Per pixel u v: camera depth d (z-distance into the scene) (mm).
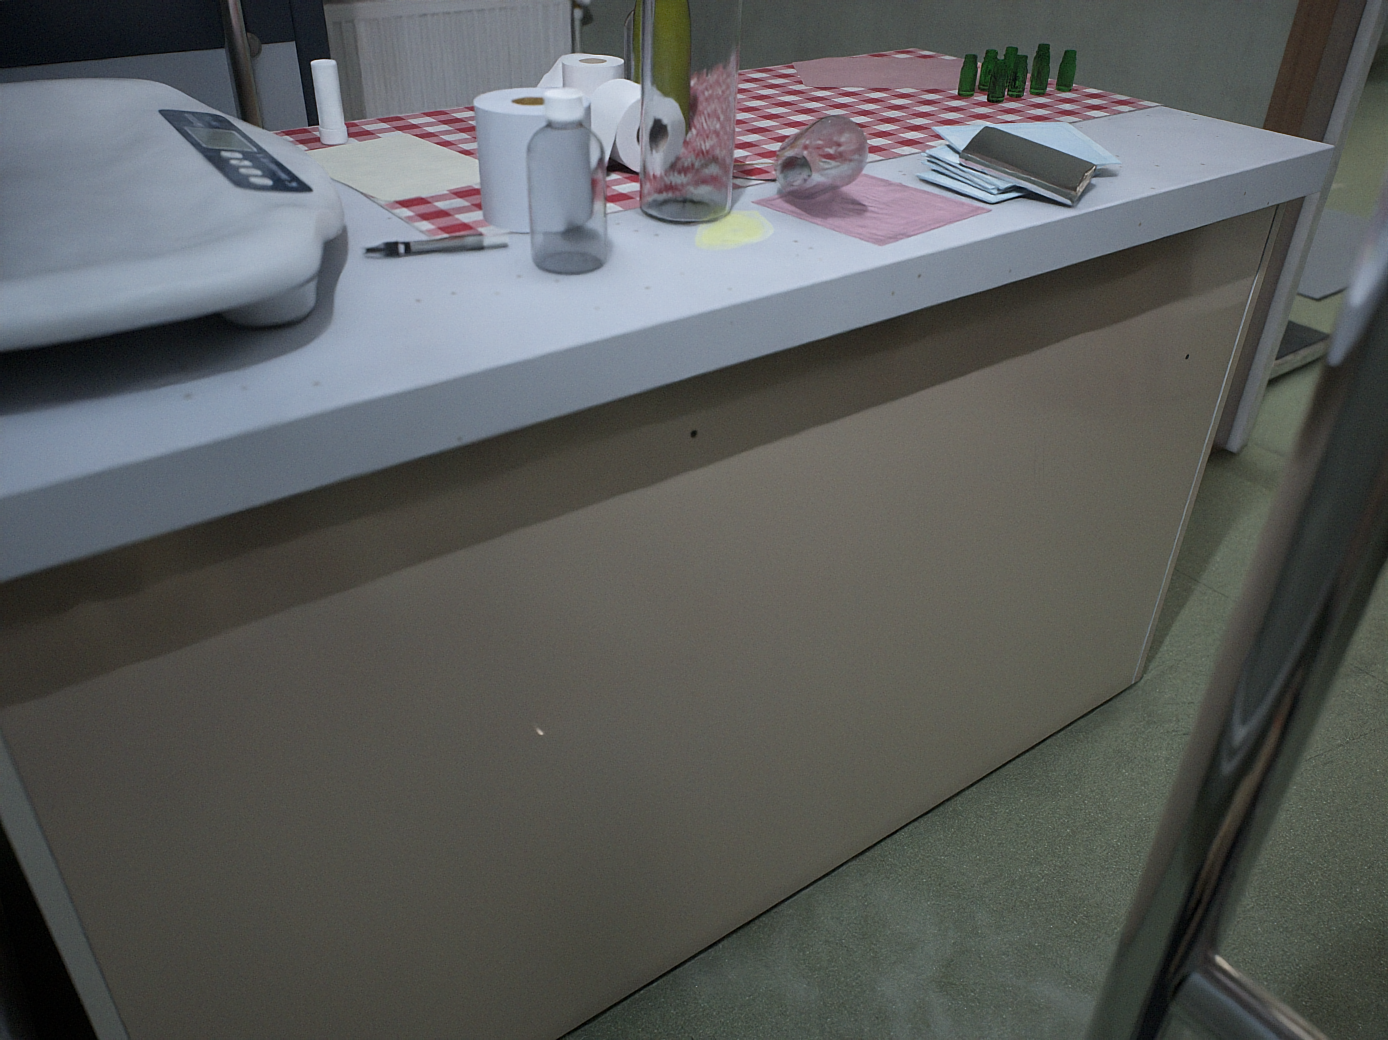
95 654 717
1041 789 1589
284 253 732
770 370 965
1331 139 2081
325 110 1193
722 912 1331
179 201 890
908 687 1352
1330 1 1923
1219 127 1373
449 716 925
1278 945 1379
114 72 1497
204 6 1522
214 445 669
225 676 781
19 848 746
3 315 639
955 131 1158
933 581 1277
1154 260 1248
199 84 1564
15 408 692
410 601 848
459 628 888
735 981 1321
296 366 751
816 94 1474
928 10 2625
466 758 959
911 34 2687
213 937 882
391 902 984
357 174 1122
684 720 1117
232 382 729
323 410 701
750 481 1014
